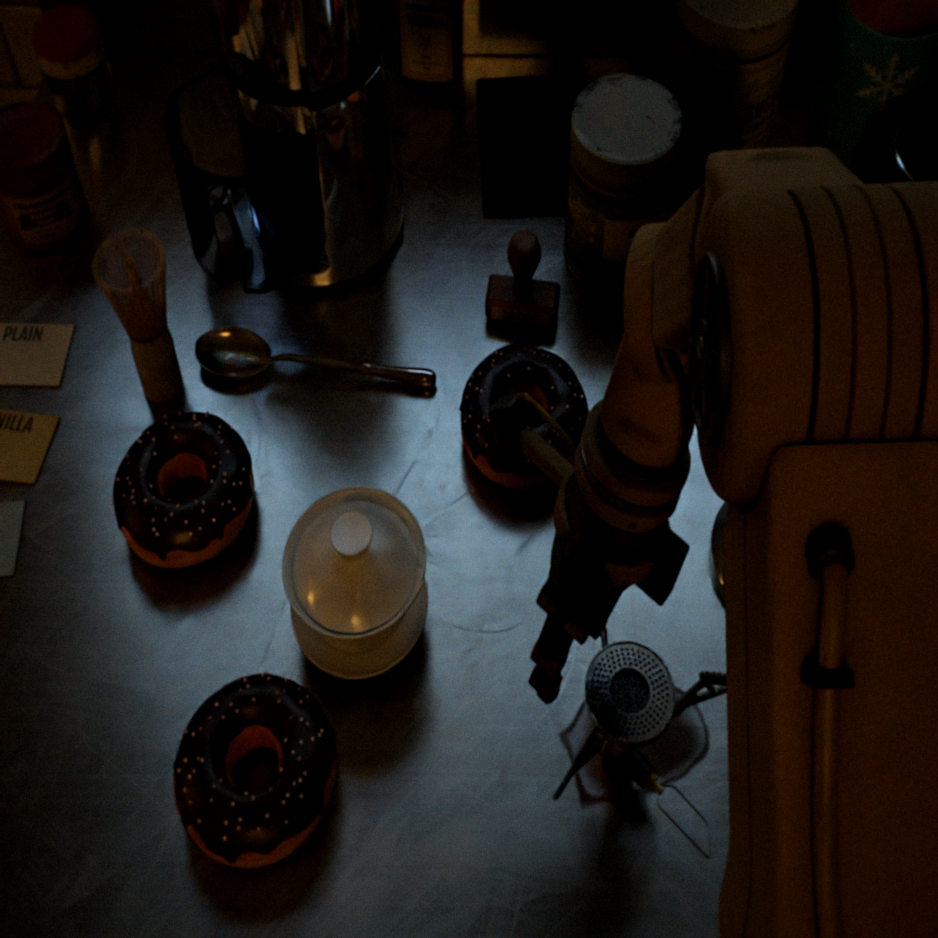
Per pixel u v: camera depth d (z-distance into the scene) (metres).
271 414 0.916
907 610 0.312
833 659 0.303
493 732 0.776
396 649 0.788
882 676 0.312
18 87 1.203
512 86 1.116
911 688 0.312
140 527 0.817
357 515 0.756
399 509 0.792
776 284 0.306
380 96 0.912
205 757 0.721
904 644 0.312
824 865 0.305
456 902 0.718
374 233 0.970
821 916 0.305
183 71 1.132
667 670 0.709
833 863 0.305
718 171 0.388
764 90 0.996
